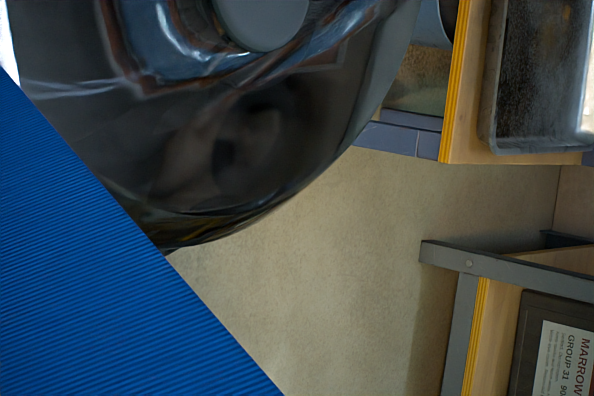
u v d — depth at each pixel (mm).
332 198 1850
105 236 67
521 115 1544
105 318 61
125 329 60
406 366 2093
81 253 66
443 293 2143
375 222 1947
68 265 65
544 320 2051
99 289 63
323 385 1917
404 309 2056
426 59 1978
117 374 57
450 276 2151
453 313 2028
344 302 1921
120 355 58
